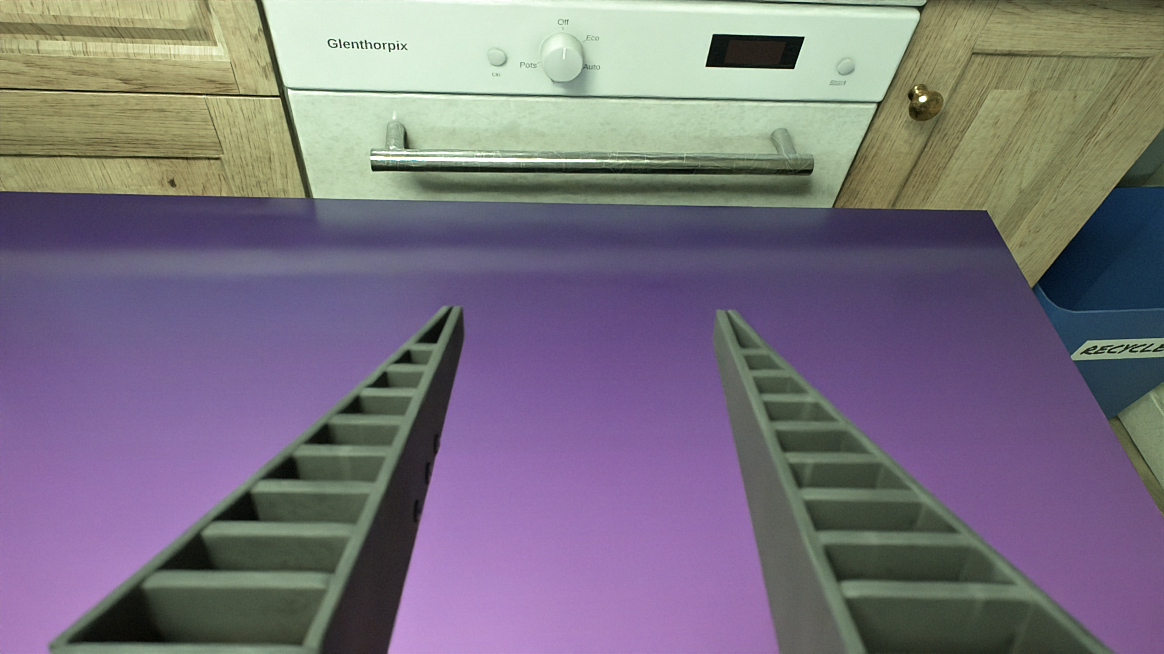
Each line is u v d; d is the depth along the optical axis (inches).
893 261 28.04
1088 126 34.95
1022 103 33.25
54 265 24.48
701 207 28.94
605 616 19.18
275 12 26.40
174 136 30.59
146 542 19.32
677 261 27.07
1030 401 24.59
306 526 3.75
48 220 25.63
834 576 3.80
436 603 19.01
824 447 4.71
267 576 3.43
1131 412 58.56
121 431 21.13
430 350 5.61
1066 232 39.97
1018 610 3.41
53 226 25.49
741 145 32.92
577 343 24.41
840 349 25.23
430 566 19.56
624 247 27.27
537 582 19.55
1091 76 32.67
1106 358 49.05
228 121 30.27
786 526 4.02
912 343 25.67
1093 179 37.16
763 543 4.54
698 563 20.25
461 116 30.49
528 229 27.40
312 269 25.34
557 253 26.79
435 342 6.07
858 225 29.09
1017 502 22.26
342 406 4.81
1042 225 39.38
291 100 29.29
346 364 23.14
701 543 20.60
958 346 25.77
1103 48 31.43
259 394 22.23
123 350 22.75
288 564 3.80
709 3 27.89
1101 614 20.40
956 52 30.89
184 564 3.64
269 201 27.10
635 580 19.81
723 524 21.00
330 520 4.12
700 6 27.77
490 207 27.92
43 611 18.13
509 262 26.32
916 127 33.66
